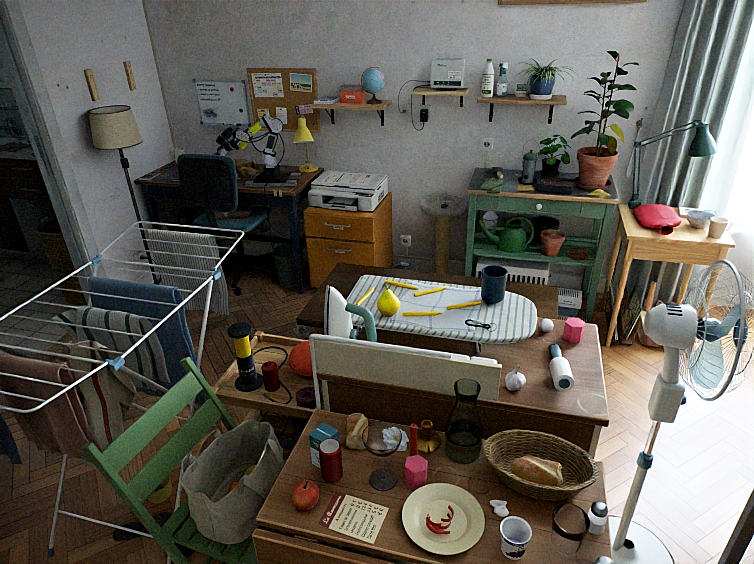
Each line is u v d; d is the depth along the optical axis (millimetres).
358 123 3439
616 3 2753
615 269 3317
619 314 3267
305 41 3278
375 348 1454
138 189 3595
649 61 2838
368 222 3231
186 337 1960
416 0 3000
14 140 4134
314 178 3497
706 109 2712
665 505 2112
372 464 1392
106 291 1914
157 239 2187
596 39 2855
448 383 1439
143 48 3490
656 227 2669
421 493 1290
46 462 2397
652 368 2844
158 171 3669
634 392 2686
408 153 3446
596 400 1418
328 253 3420
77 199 3093
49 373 1440
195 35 3451
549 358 1579
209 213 3333
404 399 1521
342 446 1449
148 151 3647
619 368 2852
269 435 1636
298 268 3528
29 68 2708
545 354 1596
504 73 2983
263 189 3284
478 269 3330
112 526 1937
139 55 3462
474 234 3434
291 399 1870
